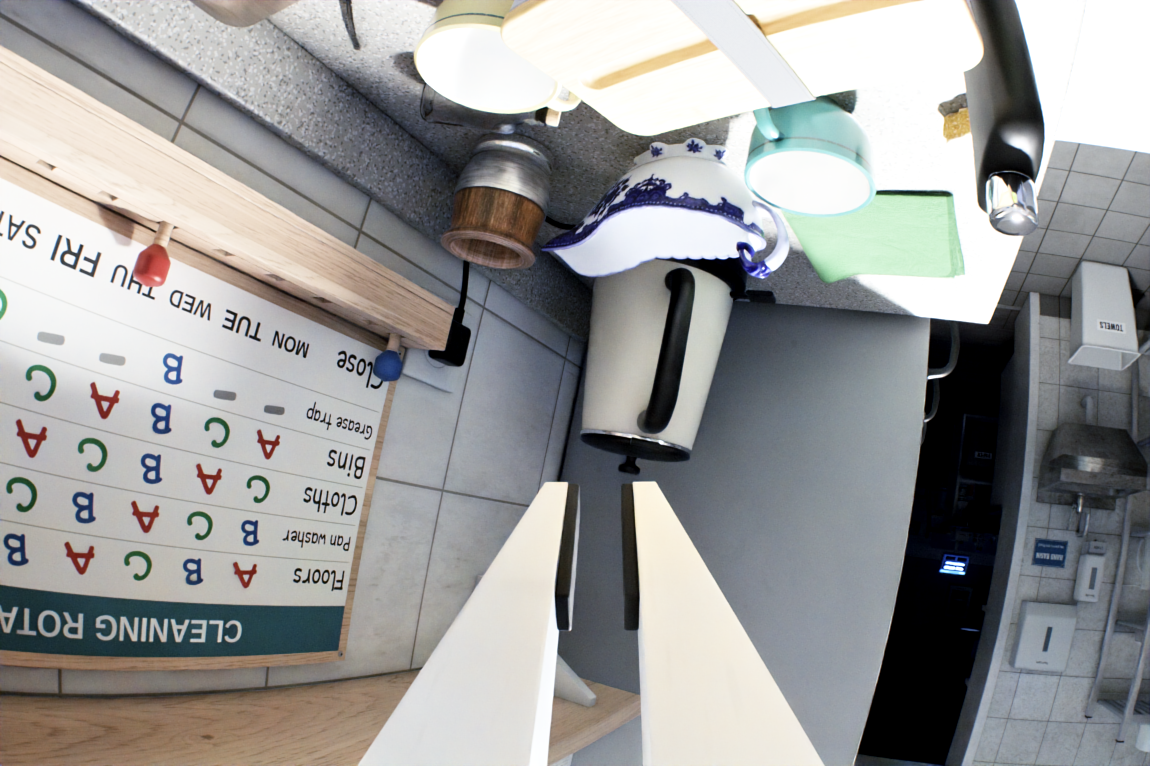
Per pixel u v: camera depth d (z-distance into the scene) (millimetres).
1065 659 1855
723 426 810
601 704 664
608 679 793
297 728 407
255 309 425
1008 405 2830
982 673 2176
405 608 630
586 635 820
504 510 783
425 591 658
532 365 807
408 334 520
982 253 519
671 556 90
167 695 373
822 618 704
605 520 847
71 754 233
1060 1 219
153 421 356
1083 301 1891
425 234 597
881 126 393
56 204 270
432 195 581
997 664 2064
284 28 389
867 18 196
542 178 524
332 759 376
